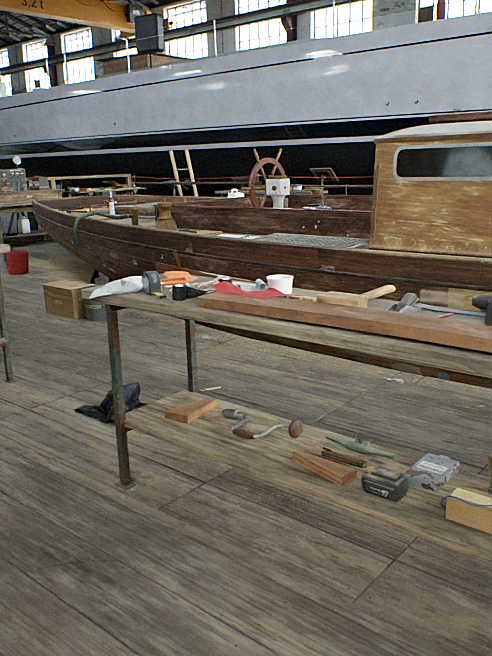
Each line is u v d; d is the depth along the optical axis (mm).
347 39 11129
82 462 2639
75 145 16211
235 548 2020
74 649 1615
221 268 4549
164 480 2469
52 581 1884
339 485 1850
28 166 18606
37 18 26709
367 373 3638
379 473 1776
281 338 4383
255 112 12548
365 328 1599
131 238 5374
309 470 1945
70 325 4943
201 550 2015
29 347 4366
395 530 2093
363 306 1778
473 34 10109
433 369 3638
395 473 1773
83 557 1996
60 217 6720
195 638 1641
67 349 4292
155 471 2543
